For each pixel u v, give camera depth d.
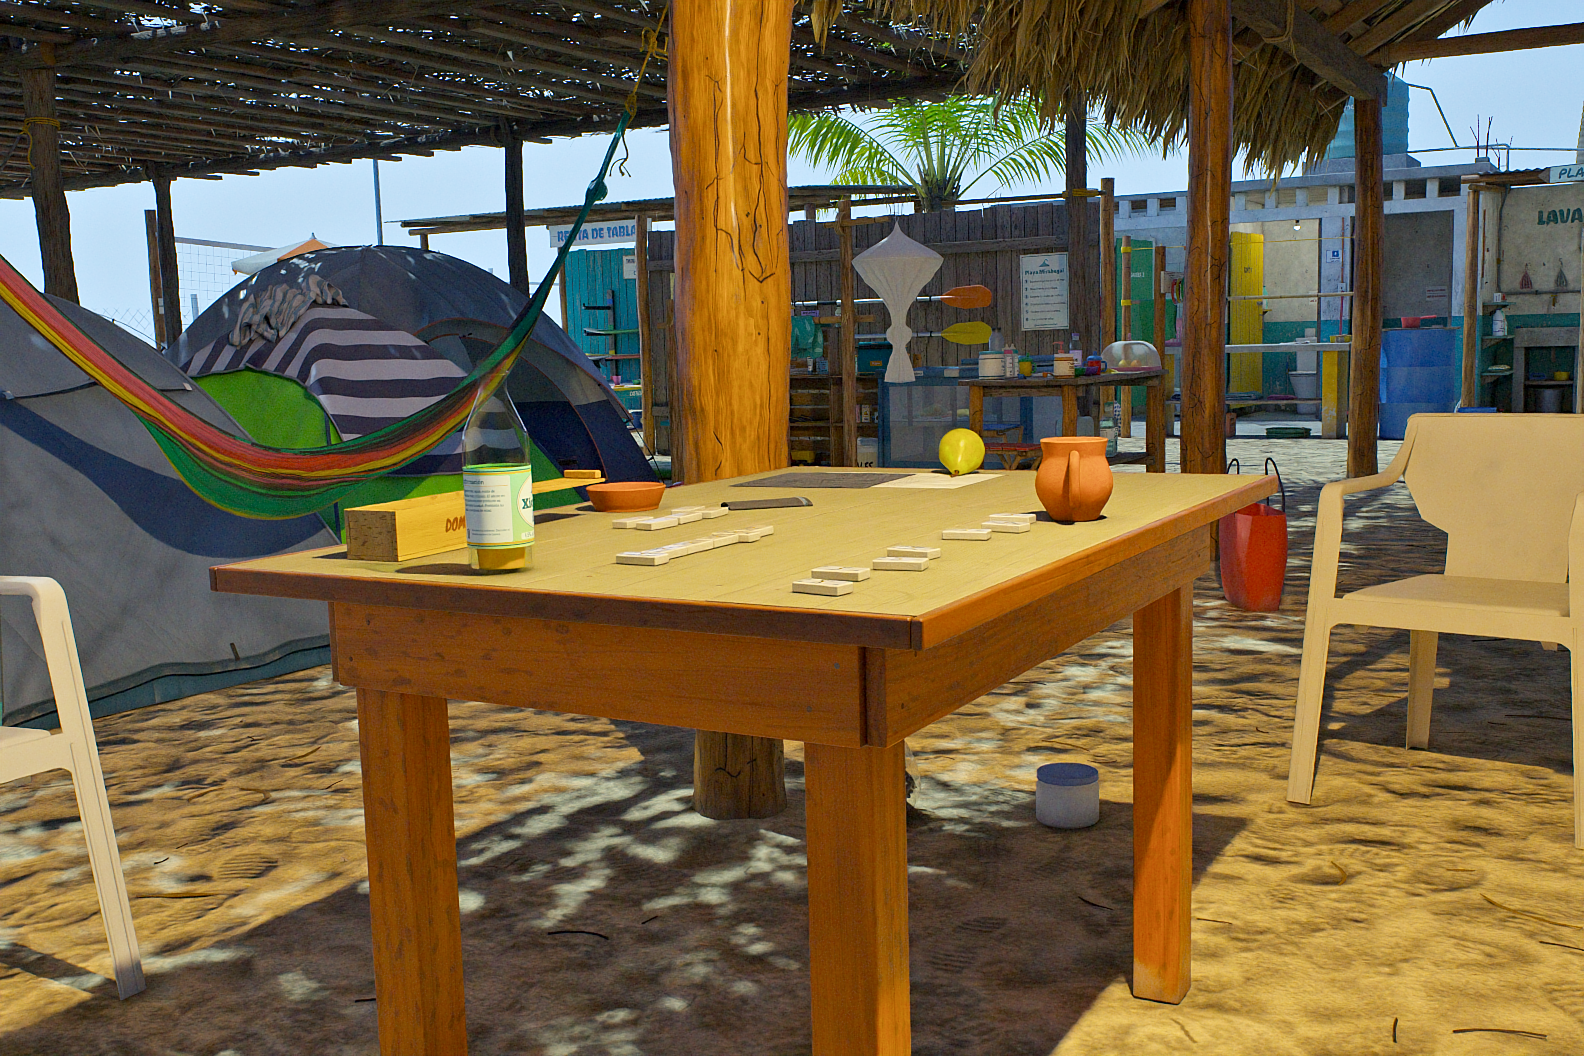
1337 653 4.511
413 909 1.598
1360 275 9.158
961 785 3.303
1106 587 1.764
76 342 3.715
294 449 4.325
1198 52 5.950
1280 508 8.098
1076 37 5.952
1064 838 2.923
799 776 3.395
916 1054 2.058
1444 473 3.355
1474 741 3.507
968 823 3.027
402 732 1.574
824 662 1.286
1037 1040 2.091
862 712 1.281
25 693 3.950
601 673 1.407
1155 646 2.135
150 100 9.708
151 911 2.677
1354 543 6.715
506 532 1.424
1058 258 11.238
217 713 4.153
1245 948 2.386
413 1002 1.615
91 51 7.560
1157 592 1.942
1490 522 3.290
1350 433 9.282
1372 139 9.020
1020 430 8.582
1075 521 1.709
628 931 2.519
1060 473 1.692
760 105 2.902
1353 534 7.017
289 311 5.986
